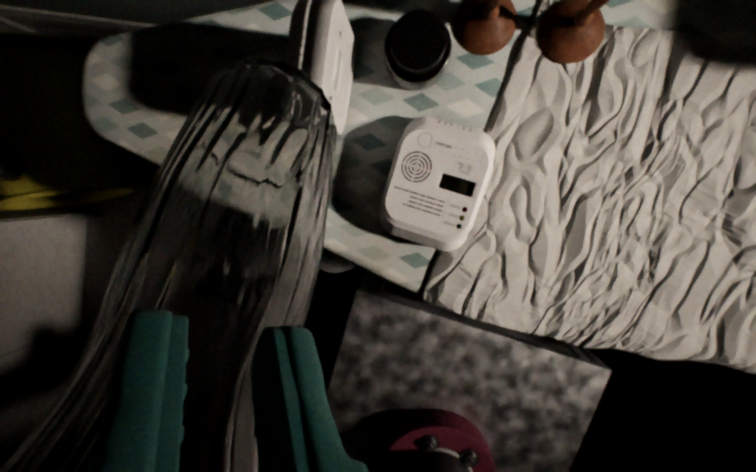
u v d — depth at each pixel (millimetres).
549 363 575
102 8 1118
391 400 611
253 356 100
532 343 583
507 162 395
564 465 595
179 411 65
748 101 364
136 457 56
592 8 321
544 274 405
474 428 589
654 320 400
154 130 434
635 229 391
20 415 1240
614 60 371
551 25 364
